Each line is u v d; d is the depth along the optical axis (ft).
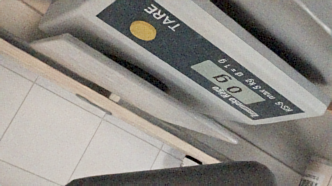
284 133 2.110
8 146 2.279
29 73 2.303
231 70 1.104
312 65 1.086
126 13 1.014
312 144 2.028
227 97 1.262
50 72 1.878
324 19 0.861
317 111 1.166
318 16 0.852
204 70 1.148
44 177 2.388
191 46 1.057
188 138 2.841
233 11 1.009
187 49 1.077
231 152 2.960
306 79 1.129
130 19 1.033
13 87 2.268
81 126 2.471
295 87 1.113
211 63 1.100
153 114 1.887
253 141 2.913
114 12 1.028
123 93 1.654
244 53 1.021
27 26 2.223
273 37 1.039
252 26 1.038
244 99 1.233
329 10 0.866
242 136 2.946
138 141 2.662
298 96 1.125
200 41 1.022
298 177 3.308
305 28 0.908
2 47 1.772
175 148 2.576
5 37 2.229
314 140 1.922
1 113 2.249
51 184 2.411
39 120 2.349
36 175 2.365
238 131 2.815
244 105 1.275
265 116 1.299
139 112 2.649
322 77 1.131
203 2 0.950
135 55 1.248
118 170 2.610
